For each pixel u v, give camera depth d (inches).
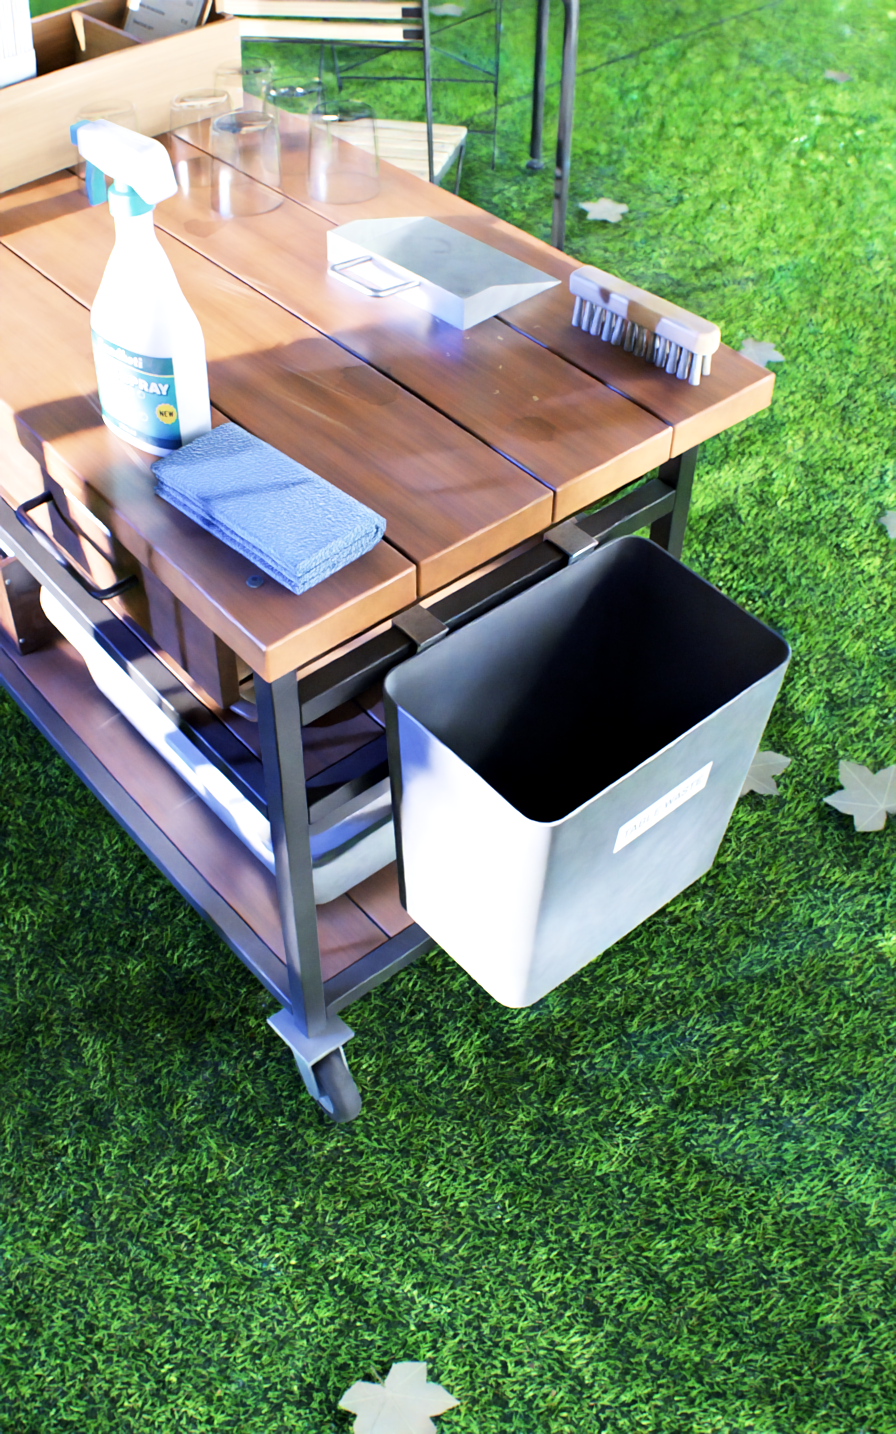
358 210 56.54
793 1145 60.86
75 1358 53.48
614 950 68.61
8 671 70.44
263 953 59.58
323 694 45.51
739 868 72.03
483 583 49.05
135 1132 61.25
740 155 128.18
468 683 49.98
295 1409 52.17
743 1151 60.93
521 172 123.79
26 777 75.25
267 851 60.62
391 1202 59.35
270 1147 60.96
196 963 67.64
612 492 53.04
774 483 93.50
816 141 132.34
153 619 46.51
